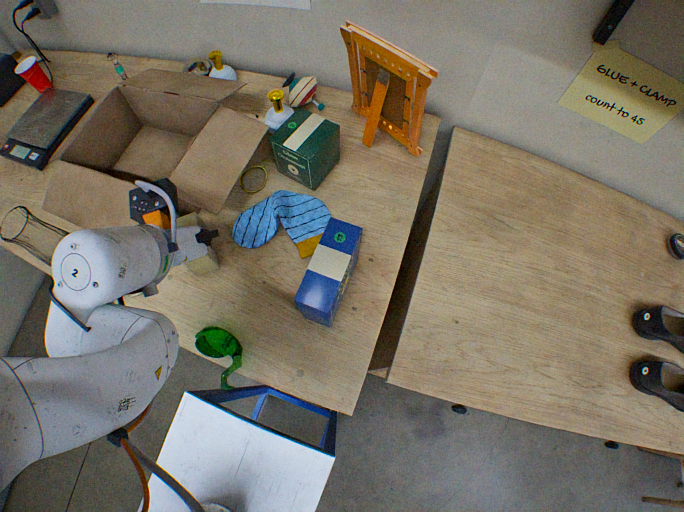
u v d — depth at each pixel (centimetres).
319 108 73.5
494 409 53.1
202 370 135.2
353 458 123.8
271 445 50.9
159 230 37.6
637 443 49.5
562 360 56.4
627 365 55.7
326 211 63.9
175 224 36.9
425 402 133.2
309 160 56.8
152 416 125.9
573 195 71.1
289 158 60.3
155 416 126.0
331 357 54.4
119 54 87.0
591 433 50.8
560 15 44.1
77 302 24.4
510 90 62.3
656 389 49.2
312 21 62.9
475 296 61.0
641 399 52.9
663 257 65.6
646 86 47.0
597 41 43.5
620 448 122.7
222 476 48.3
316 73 76.8
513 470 121.2
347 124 73.5
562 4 42.3
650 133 54.8
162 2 65.6
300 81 68.7
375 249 62.0
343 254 46.5
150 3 66.4
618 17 38.4
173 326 30.0
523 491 117.4
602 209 70.0
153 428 123.9
